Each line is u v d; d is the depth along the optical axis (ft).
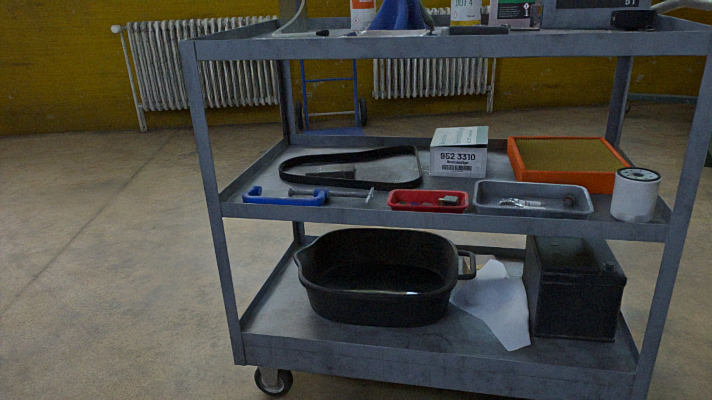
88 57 11.826
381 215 3.243
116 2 11.397
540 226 3.054
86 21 11.519
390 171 4.146
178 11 11.542
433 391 4.264
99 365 4.722
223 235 3.546
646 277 5.695
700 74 12.790
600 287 3.592
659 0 12.027
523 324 3.913
